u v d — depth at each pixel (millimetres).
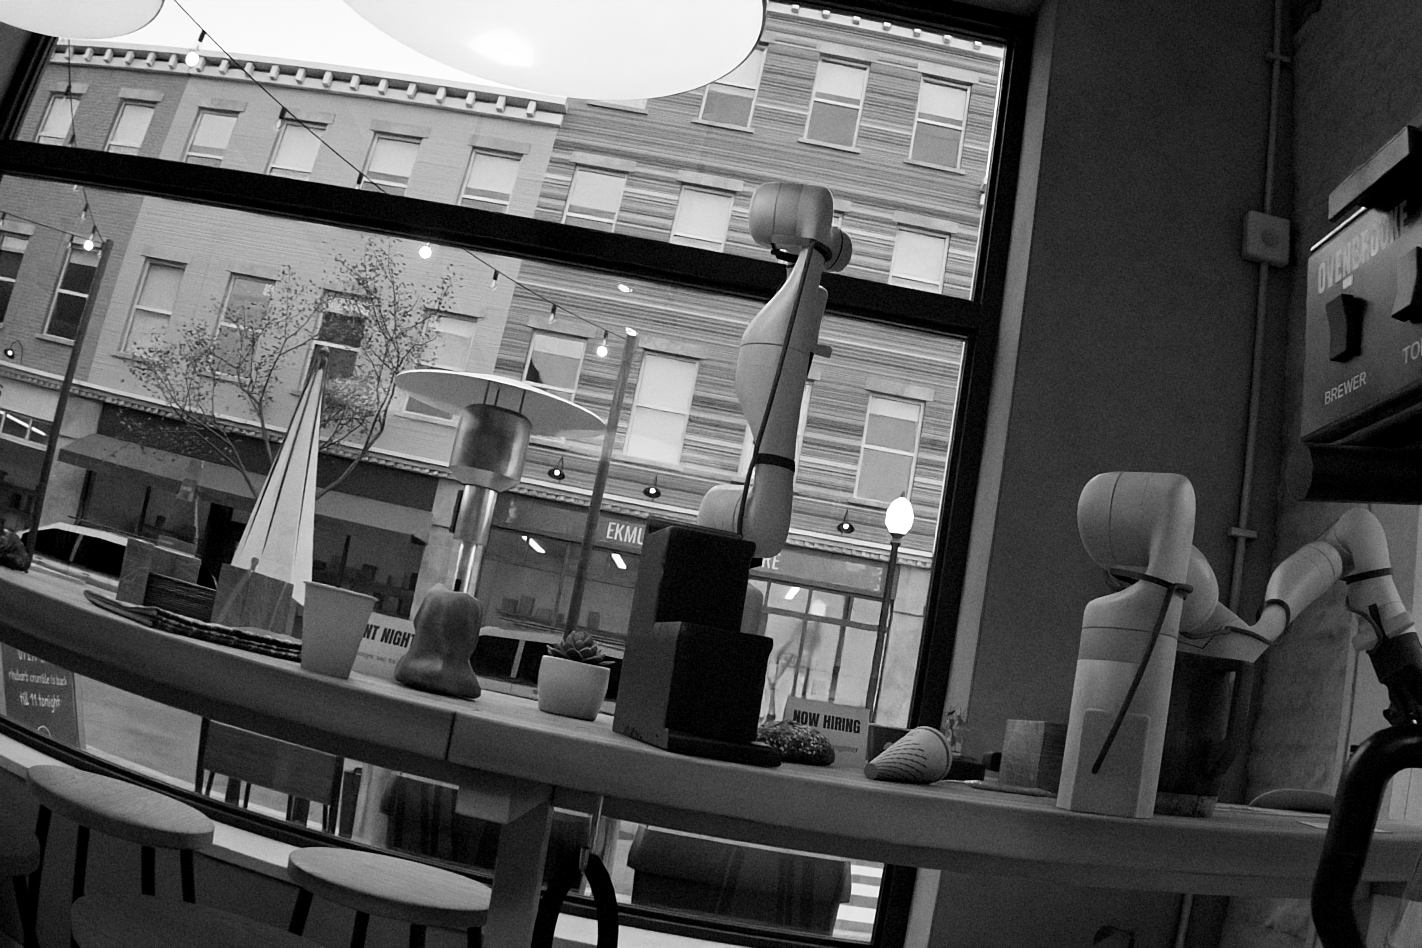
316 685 940
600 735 1052
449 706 990
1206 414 2429
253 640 1082
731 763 993
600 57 1590
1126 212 2522
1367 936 1329
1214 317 2485
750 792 962
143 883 1367
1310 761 2005
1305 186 2515
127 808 1431
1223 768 1152
